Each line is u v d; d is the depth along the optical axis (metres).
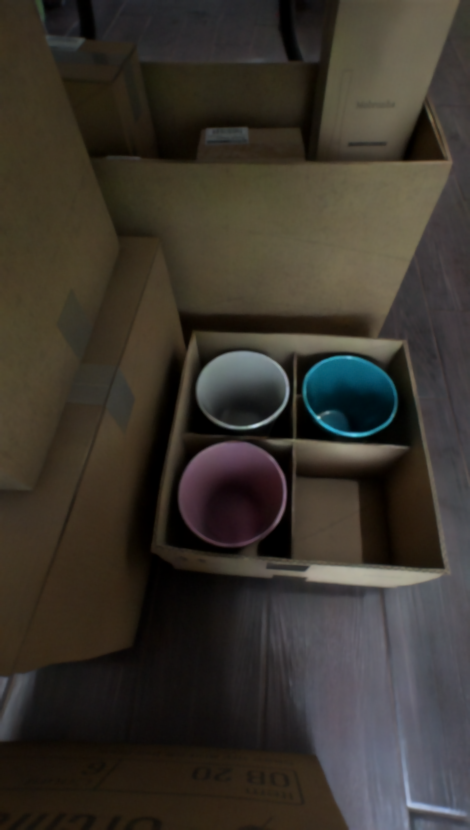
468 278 0.862
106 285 0.439
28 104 0.292
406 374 0.536
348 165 0.439
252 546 0.562
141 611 0.528
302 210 0.489
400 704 0.470
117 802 0.316
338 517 0.581
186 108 0.645
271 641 0.506
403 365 0.548
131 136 0.571
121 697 0.479
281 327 0.685
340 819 0.312
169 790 0.340
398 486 0.542
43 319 0.316
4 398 0.274
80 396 0.363
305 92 0.616
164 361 0.549
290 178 0.454
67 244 0.350
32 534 0.297
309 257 0.550
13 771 0.375
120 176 0.466
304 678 0.485
